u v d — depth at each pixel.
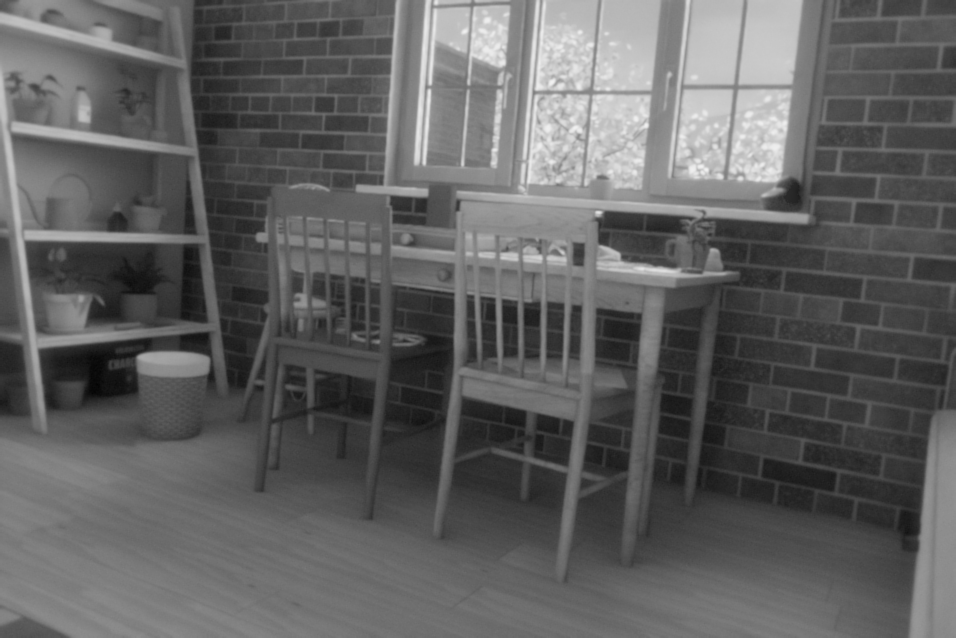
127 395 3.527
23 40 3.176
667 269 2.340
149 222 3.485
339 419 2.605
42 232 2.945
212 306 3.611
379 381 2.312
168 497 2.379
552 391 2.046
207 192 3.874
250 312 3.795
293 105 3.607
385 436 3.216
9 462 2.565
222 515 2.277
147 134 3.712
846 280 2.622
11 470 2.495
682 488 2.864
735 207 2.837
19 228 2.885
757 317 2.755
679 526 2.486
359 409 3.541
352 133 3.476
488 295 2.296
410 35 3.396
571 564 2.140
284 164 3.649
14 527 2.086
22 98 3.048
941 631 0.936
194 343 3.973
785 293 2.713
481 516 2.433
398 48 3.380
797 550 2.369
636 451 2.113
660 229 2.888
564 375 2.040
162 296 3.896
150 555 1.989
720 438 2.835
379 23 3.374
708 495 2.809
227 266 3.851
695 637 1.804
